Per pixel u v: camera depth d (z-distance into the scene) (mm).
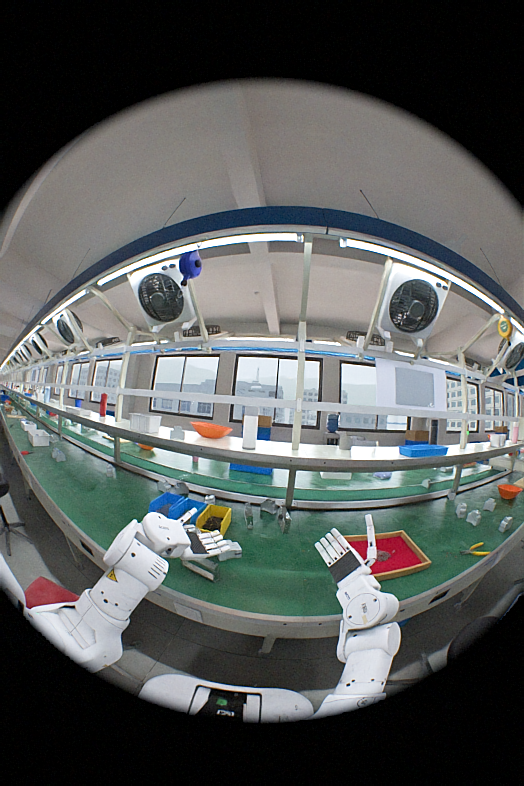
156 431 1012
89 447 1245
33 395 1692
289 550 550
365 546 516
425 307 651
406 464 700
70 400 5560
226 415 4499
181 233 478
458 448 838
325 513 851
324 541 387
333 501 1000
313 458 767
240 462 994
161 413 4828
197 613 262
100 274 541
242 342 1041
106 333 3609
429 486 975
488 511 369
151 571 174
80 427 1941
